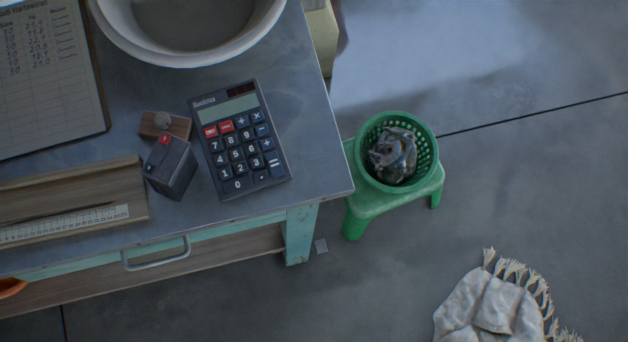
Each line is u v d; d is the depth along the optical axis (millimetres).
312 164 991
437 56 1980
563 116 1940
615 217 1850
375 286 1757
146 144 988
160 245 1081
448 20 2021
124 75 1021
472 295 1753
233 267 1754
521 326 1711
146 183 969
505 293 1760
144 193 948
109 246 937
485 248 1804
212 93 988
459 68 1971
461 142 1897
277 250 1513
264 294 1736
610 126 1938
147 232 947
